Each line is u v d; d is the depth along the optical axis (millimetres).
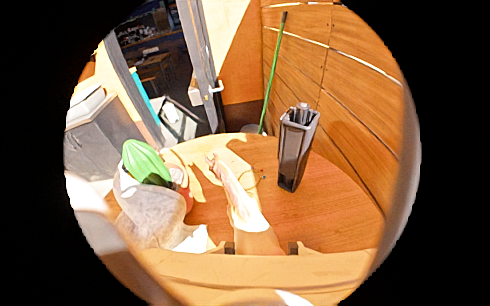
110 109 1398
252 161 391
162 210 224
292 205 299
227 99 1738
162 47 4979
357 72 383
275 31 957
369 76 345
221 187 346
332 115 545
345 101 460
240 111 1863
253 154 408
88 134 1254
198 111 2771
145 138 1969
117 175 249
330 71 503
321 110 615
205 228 281
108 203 342
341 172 337
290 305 52
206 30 1250
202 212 309
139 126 1834
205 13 1161
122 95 1539
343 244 236
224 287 80
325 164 359
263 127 2068
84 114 1180
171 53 5204
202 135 2246
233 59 1455
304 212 286
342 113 486
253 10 1182
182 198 246
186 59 6167
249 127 1852
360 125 414
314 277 81
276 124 1386
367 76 352
